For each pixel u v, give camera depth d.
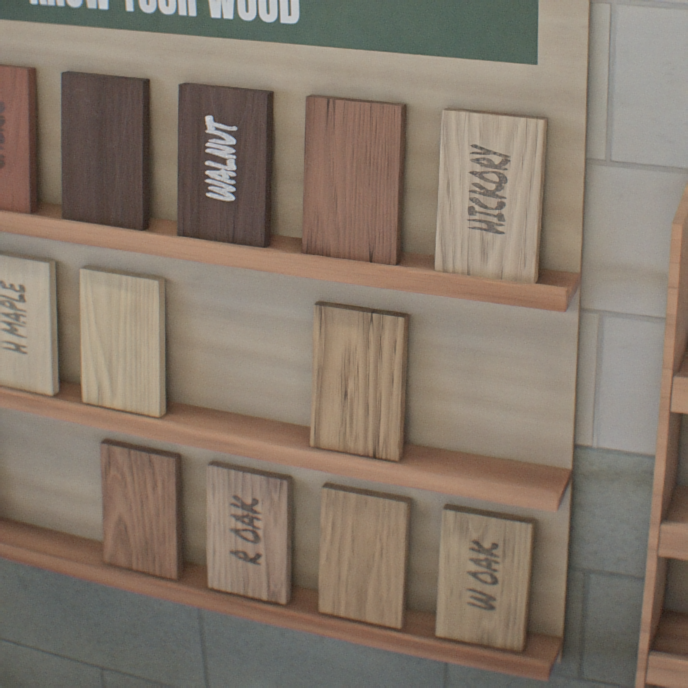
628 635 1.952
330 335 1.903
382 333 1.878
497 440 1.901
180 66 1.878
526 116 1.737
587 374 1.843
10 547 2.156
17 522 2.239
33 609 2.322
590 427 1.866
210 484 2.054
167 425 1.970
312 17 1.795
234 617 2.176
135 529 2.110
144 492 2.093
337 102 1.799
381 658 2.107
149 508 2.095
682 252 1.603
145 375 2.005
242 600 2.039
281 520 2.025
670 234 1.747
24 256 2.054
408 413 1.932
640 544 1.898
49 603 2.304
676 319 1.616
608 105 1.722
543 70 1.720
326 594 2.022
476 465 1.892
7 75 1.948
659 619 1.866
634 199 1.748
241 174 1.856
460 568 1.948
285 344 1.961
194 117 1.865
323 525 2.005
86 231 1.910
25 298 2.051
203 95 1.856
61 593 2.286
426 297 1.867
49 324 2.044
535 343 1.837
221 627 2.192
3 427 2.186
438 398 1.910
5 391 2.052
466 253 1.775
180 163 1.882
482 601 1.945
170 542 2.093
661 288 1.773
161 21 1.866
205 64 1.865
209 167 1.869
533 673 1.907
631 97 1.709
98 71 1.922
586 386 1.849
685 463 1.822
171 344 2.025
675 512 1.775
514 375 1.861
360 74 1.798
